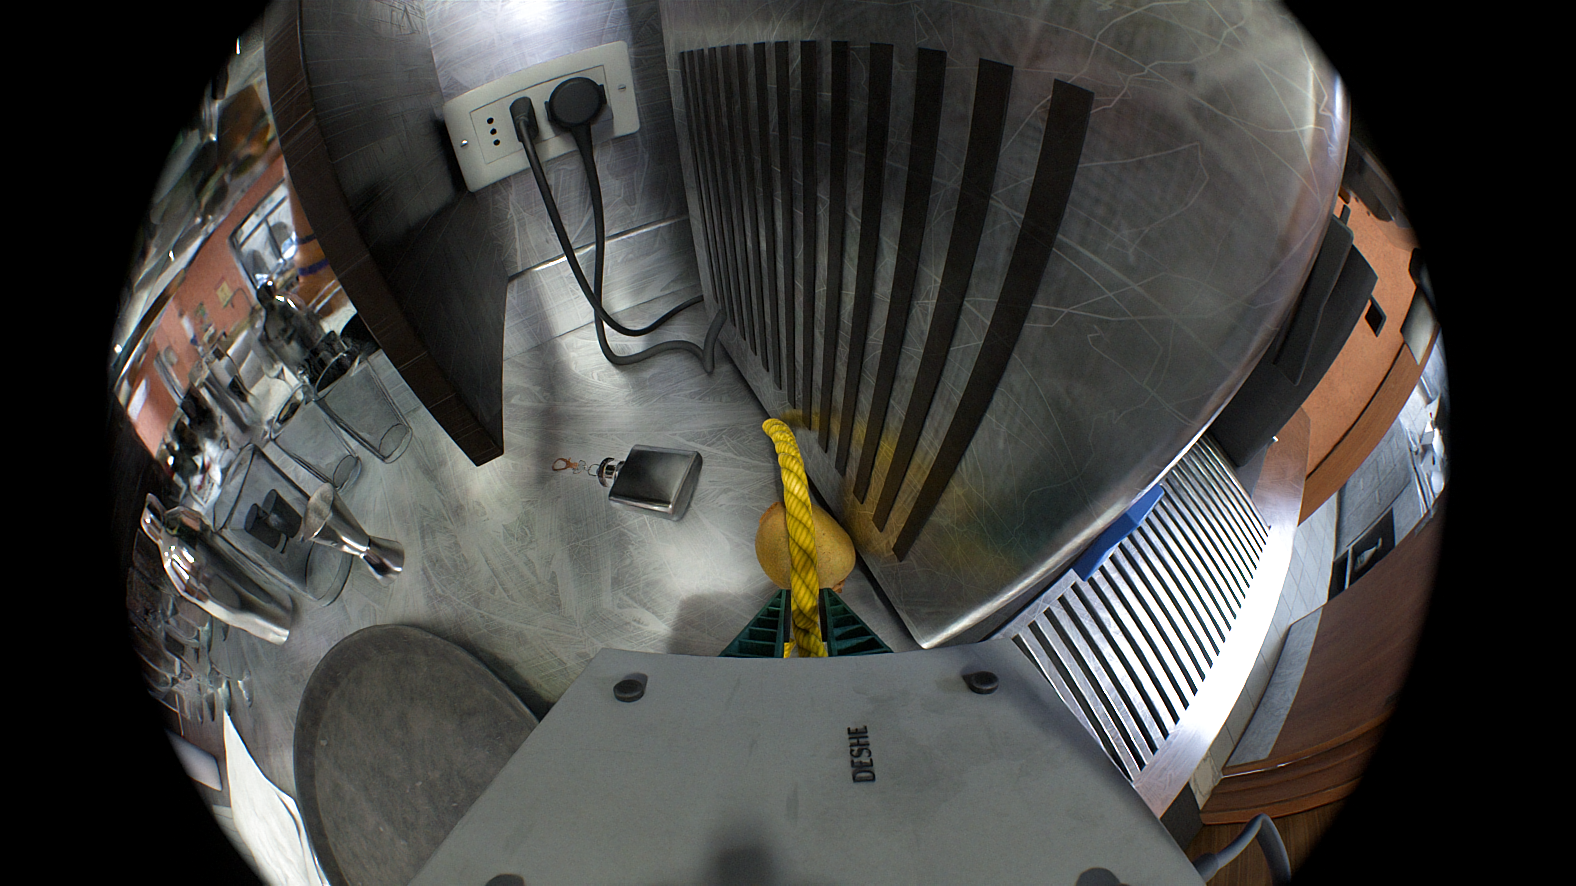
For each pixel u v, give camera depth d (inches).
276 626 6.50
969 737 2.09
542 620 8.79
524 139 6.98
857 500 7.57
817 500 10.59
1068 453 2.86
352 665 6.98
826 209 4.61
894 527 6.53
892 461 5.70
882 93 2.79
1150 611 6.74
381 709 6.52
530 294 13.34
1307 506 11.90
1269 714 18.51
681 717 2.53
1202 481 8.48
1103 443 2.49
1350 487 31.16
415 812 4.92
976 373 3.52
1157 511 8.17
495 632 8.51
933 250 3.38
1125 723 5.34
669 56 6.47
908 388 4.72
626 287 15.24
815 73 3.37
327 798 3.82
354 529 7.73
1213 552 7.14
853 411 6.24
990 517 4.13
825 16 2.70
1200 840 13.63
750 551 9.85
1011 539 3.90
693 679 3.02
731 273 9.04
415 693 7.06
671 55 6.36
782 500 10.64
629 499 9.79
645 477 10.06
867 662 3.18
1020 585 4.08
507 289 12.68
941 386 4.14
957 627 5.78
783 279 6.66
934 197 3.04
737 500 10.68
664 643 8.56
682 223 14.32
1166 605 6.67
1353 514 26.04
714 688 2.90
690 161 8.33
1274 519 8.39
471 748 6.48
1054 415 2.87
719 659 3.33
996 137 2.14
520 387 13.67
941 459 4.58
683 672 3.11
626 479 10.15
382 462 11.91
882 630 8.57
